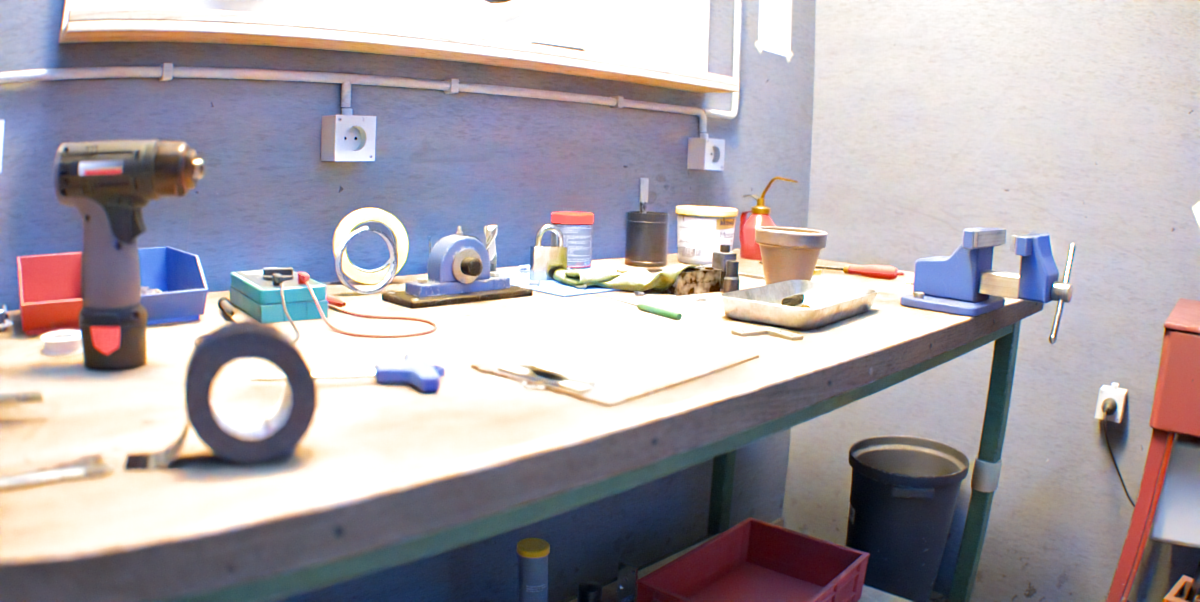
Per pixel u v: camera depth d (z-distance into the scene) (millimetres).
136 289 664
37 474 394
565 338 899
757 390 726
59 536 337
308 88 1192
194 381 457
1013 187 1804
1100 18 1578
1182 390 1126
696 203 1881
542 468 551
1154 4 1456
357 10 1208
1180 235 1491
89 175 619
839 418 2204
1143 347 1579
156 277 972
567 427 598
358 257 1296
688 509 2018
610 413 636
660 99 1752
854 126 2106
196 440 512
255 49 1118
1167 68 1463
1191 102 1426
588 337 909
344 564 493
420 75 1331
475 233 1457
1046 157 1734
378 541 464
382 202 1315
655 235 1522
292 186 1197
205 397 462
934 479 1707
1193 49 1394
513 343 864
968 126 1874
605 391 685
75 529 351
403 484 475
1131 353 1603
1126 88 1557
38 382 588
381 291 1153
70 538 339
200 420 462
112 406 558
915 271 1219
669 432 644
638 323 998
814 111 2190
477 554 1549
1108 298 1644
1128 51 1537
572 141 1590
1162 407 1158
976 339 1258
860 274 1528
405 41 1180
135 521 377
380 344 830
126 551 350
